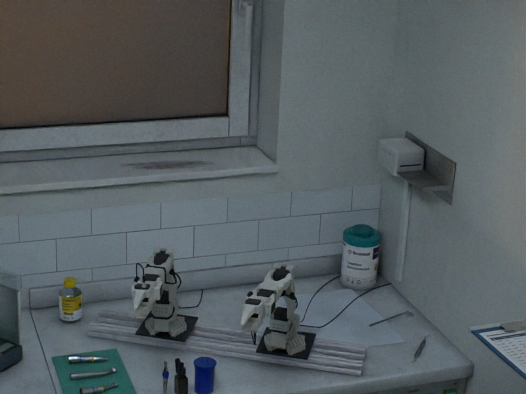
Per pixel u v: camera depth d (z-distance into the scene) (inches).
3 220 112.45
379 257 129.40
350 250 123.32
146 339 110.31
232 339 111.76
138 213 117.51
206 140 124.70
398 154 114.43
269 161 121.78
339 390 104.88
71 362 105.64
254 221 122.89
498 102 101.47
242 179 120.59
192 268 122.29
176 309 111.37
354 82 121.09
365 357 109.86
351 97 121.64
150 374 104.77
